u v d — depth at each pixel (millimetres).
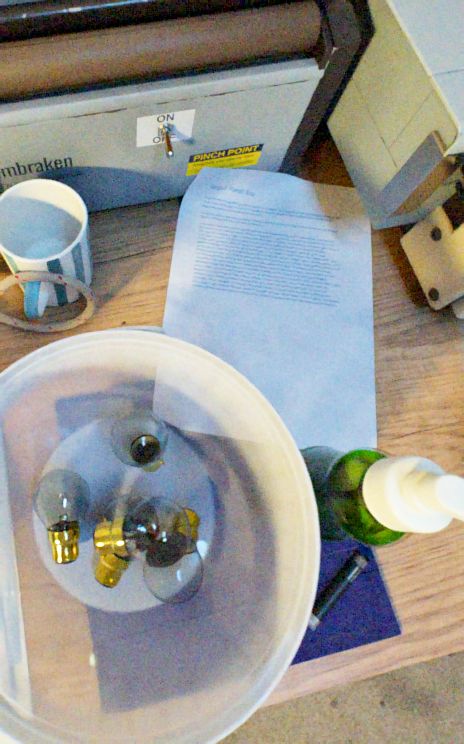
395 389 444
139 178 457
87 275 447
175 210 508
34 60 339
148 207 509
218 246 493
